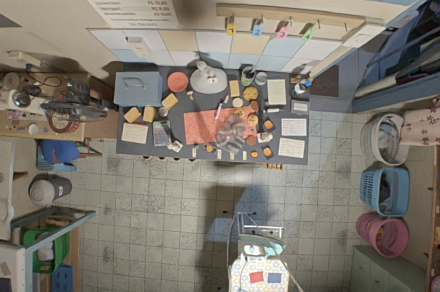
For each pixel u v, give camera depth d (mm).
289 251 1789
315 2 483
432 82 1078
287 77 968
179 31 658
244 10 519
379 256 1576
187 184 1825
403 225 1508
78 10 556
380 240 1782
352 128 1831
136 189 1828
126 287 1788
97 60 938
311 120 1838
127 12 563
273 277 928
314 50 721
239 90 967
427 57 1167
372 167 1813
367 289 1517
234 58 849
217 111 946
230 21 597
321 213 1801
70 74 1103
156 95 884
